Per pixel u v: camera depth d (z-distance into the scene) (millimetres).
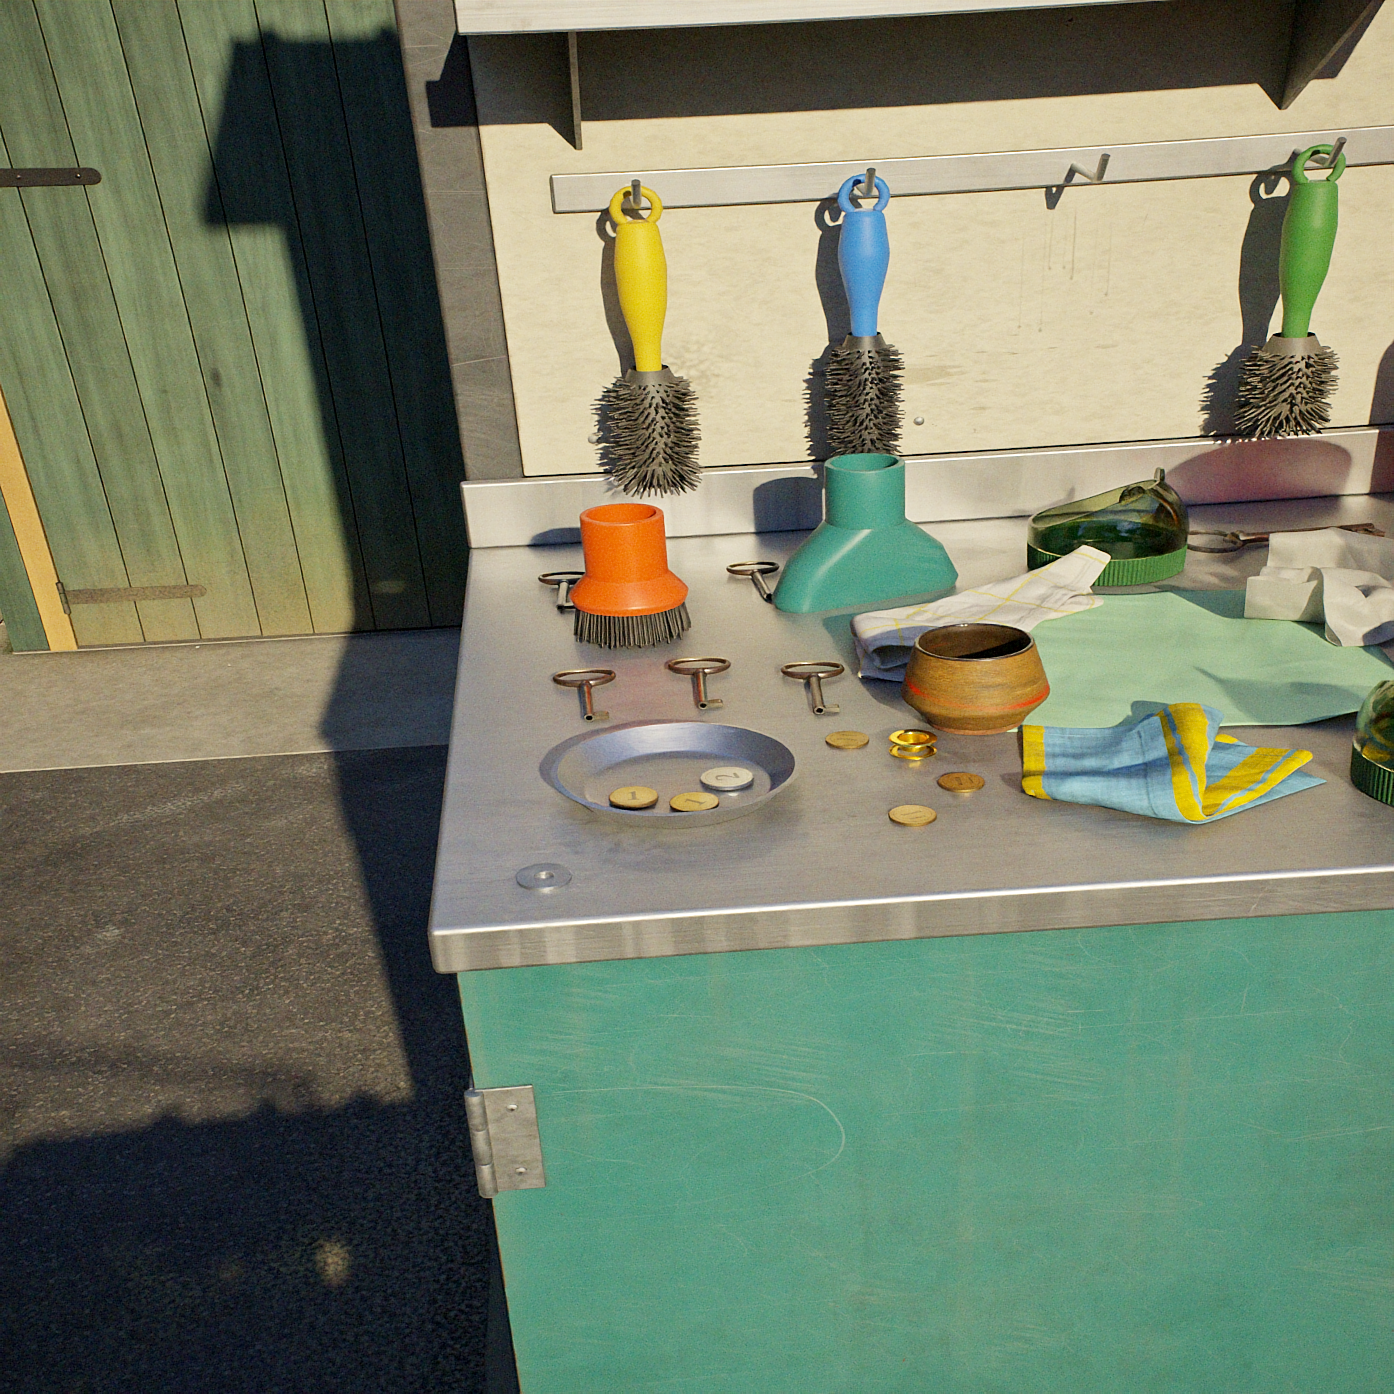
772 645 1089
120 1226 1788
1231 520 1294
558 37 1141
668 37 1146
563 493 1283
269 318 3064
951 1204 899
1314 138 1207
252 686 3156
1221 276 1256
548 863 827
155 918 2370
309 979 2207
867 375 1206
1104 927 817
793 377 1266
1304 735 933
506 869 823
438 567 3325
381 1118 1931
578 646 1100
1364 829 831
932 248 1228
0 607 3301
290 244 3005
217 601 3325
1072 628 1095
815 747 941
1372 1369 984
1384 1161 906
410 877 2449
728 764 918
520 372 1247
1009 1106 869
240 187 2953
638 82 1158
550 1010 815
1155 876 795
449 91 1152
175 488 3206
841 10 1003
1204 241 1242
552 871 816
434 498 3254
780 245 1218
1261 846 818
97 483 3190
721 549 1279
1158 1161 895
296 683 3162
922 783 894
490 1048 824
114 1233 1779
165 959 2269
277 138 2920
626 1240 893
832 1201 891
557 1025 820
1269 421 1245
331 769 2802
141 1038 2101
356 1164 1860
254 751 2882
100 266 3001
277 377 3117
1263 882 796
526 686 1040
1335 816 844
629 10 994
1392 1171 910
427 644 3329
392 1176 1838
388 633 3390
